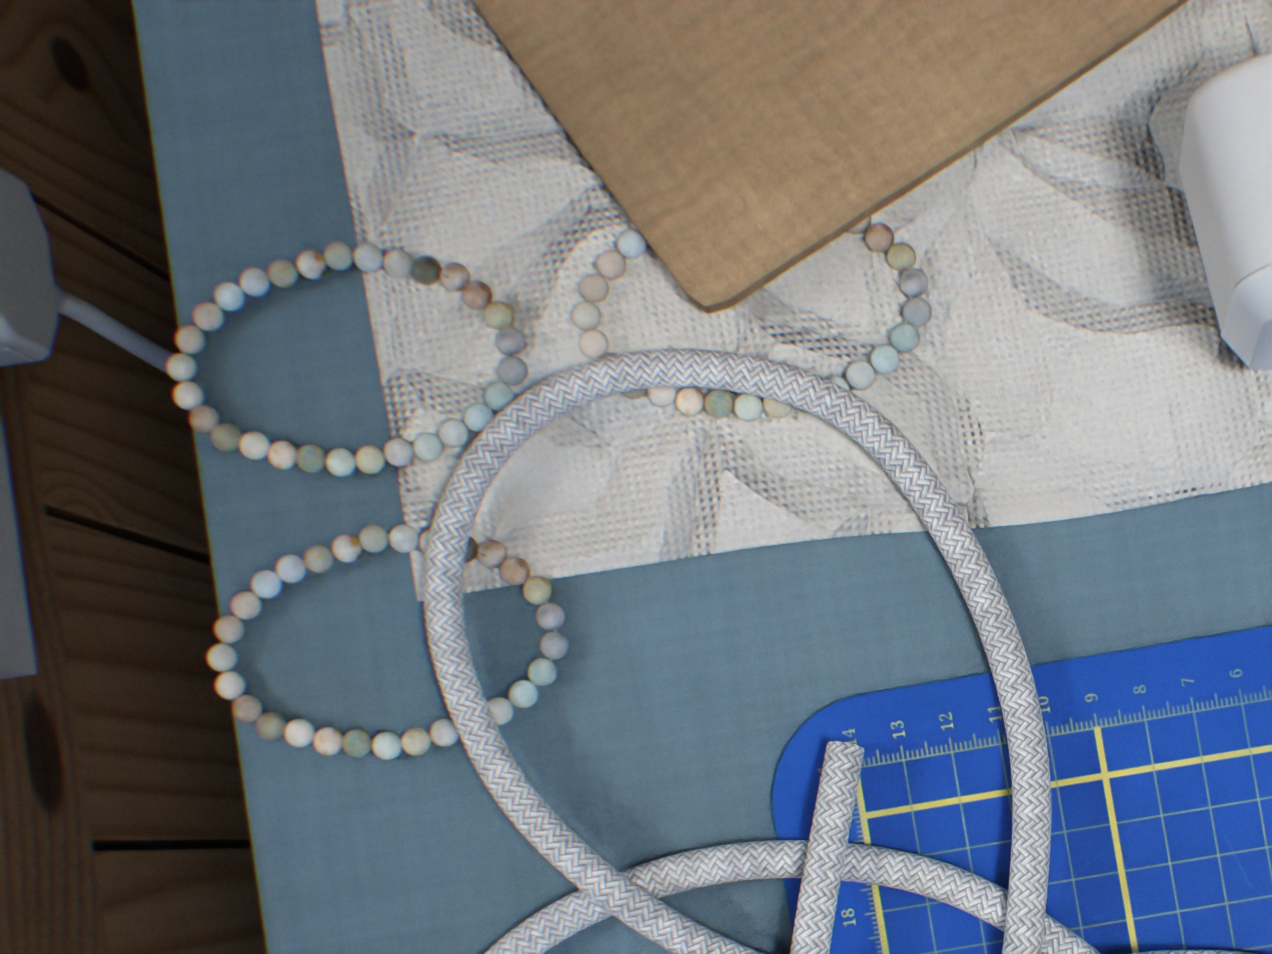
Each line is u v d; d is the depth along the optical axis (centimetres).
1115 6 49.9
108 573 84.4
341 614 50.0
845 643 50.0
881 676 50.0
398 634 50.0
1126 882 49.6
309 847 49.8
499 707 49.4
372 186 50.2
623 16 49.8
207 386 50.2
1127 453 50.1
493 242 50.2
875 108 49.7
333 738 49.4
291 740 49.4
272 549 50.1
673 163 49.4
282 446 49.5
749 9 49.9
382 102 50.3
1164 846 49.6
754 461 50.1
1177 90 50.4
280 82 50.4
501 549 49.5
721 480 50.0
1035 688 49.2
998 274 50.2
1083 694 49.7
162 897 84.7
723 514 50.0
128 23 95.0
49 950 74.5
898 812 49.6
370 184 50.2
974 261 50.2
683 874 49.0
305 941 49.8
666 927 48.5
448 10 50.4
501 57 50.4
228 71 50.4
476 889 49.8
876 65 49.8
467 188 50.2
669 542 50.0
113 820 81.5
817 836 48.2
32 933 73.5
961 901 48.9
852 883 49.6
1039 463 50.1
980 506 50.0
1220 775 49.7
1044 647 50.0
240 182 50.3
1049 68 49.8
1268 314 43.8
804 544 50.1
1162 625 50.0
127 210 91.7
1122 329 50.2
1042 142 50.3
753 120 49.6
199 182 50.3
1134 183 50.3
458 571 48.9
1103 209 50.3
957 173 50.3
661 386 49.1
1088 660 49.8
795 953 47.9
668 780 49.9
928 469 49.3
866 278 50.2
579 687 50.0
